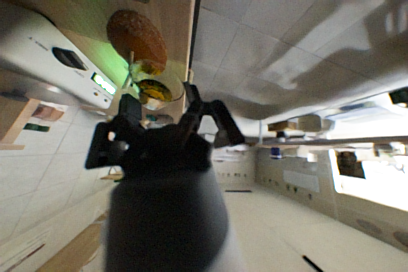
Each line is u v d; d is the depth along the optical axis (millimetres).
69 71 173
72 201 655
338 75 881
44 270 536
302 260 1388
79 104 227
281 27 591
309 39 637
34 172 449
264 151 4894
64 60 157
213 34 659
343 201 2382
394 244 1772
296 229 1984
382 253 1619
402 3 465
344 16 523
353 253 1570
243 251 1438
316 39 634
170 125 81
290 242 1665
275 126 1810
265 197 3368
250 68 894
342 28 571
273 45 691
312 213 2634
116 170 1066
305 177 3157
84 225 798
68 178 600
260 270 1220
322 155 2892
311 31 597
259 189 4099
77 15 138
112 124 92
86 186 738
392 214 1838
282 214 2460
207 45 732
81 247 666
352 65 780
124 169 71
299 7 507
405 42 608
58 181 550
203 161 68
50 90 170
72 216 678
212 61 859
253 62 833
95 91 228
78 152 626
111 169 979
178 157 69
